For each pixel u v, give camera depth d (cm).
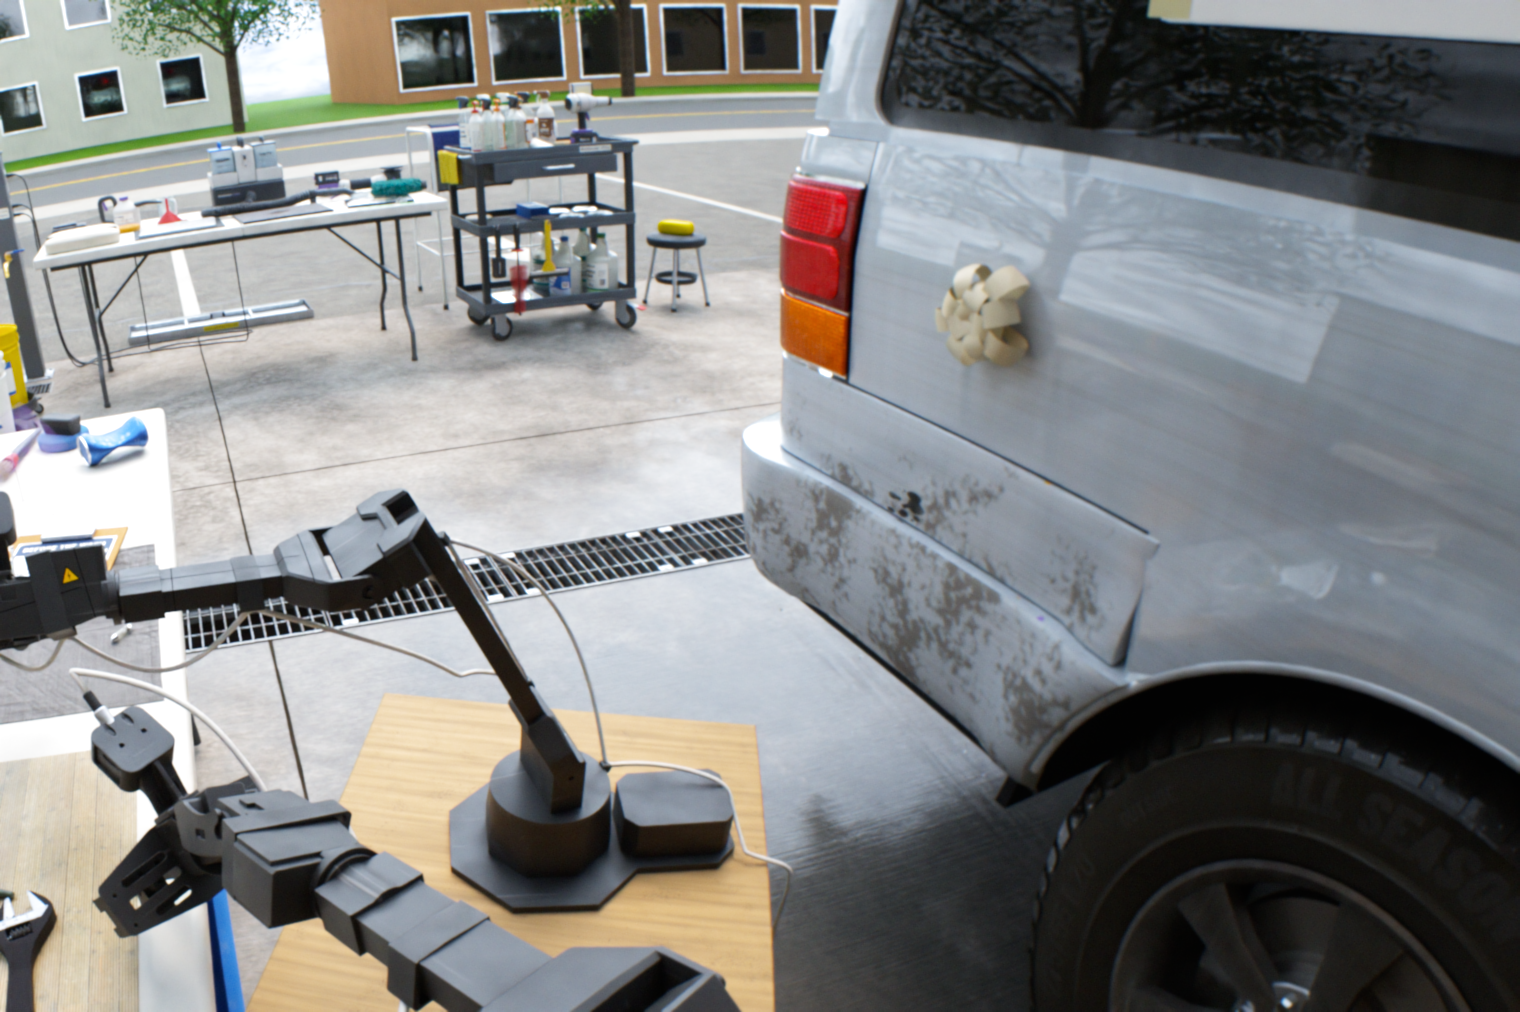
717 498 278.3
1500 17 32.5
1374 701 54.4
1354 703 55.5
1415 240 42.6
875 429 116.9
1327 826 55.4
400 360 445.9
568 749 85.2
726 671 204.0
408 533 74.6
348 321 523.7
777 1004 127.8
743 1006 73.3
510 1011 35.0
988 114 87.7
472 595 80.2
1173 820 74.3
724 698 195.9
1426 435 43.4
